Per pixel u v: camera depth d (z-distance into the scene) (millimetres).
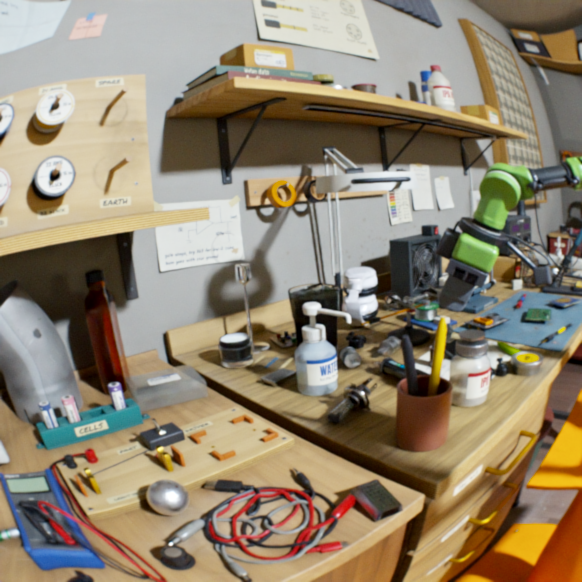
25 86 609
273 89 668
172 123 825
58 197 573
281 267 1037
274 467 475
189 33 804
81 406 645
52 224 582
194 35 812
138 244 820
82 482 419
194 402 658
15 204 539
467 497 514
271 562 310
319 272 1111
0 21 486
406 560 475
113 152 623
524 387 579
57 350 604
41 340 577
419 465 445
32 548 223
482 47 1508
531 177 473
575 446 539
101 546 314
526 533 883
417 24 1284
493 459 542
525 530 910
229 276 954
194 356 858
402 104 867
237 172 933
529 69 2130
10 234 541
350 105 844
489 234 505
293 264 1057
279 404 634
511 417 508
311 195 980
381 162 1208
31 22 526
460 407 560
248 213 963
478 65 1537
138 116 637
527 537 850
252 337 869
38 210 564
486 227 515
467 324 888
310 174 1056
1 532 252
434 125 1076
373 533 345
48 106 503
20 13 503
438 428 461
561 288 1042
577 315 835
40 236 456
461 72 1471
